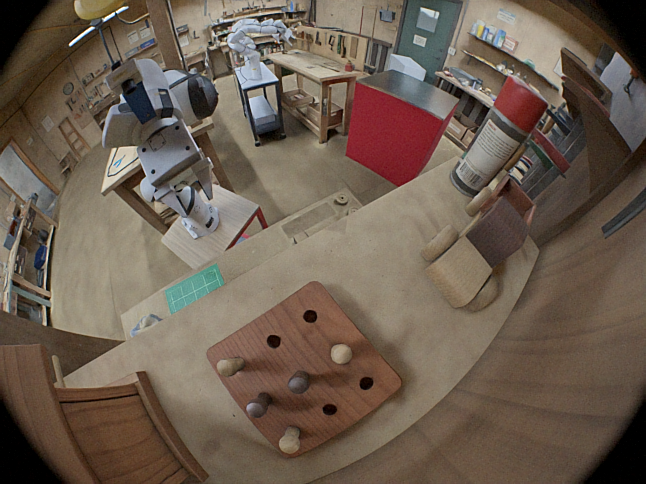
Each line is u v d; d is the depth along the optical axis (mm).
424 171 2108
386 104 1370
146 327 467
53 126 1322
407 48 2433
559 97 944
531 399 62
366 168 2072
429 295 211
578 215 158
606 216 87
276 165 2057
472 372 158
